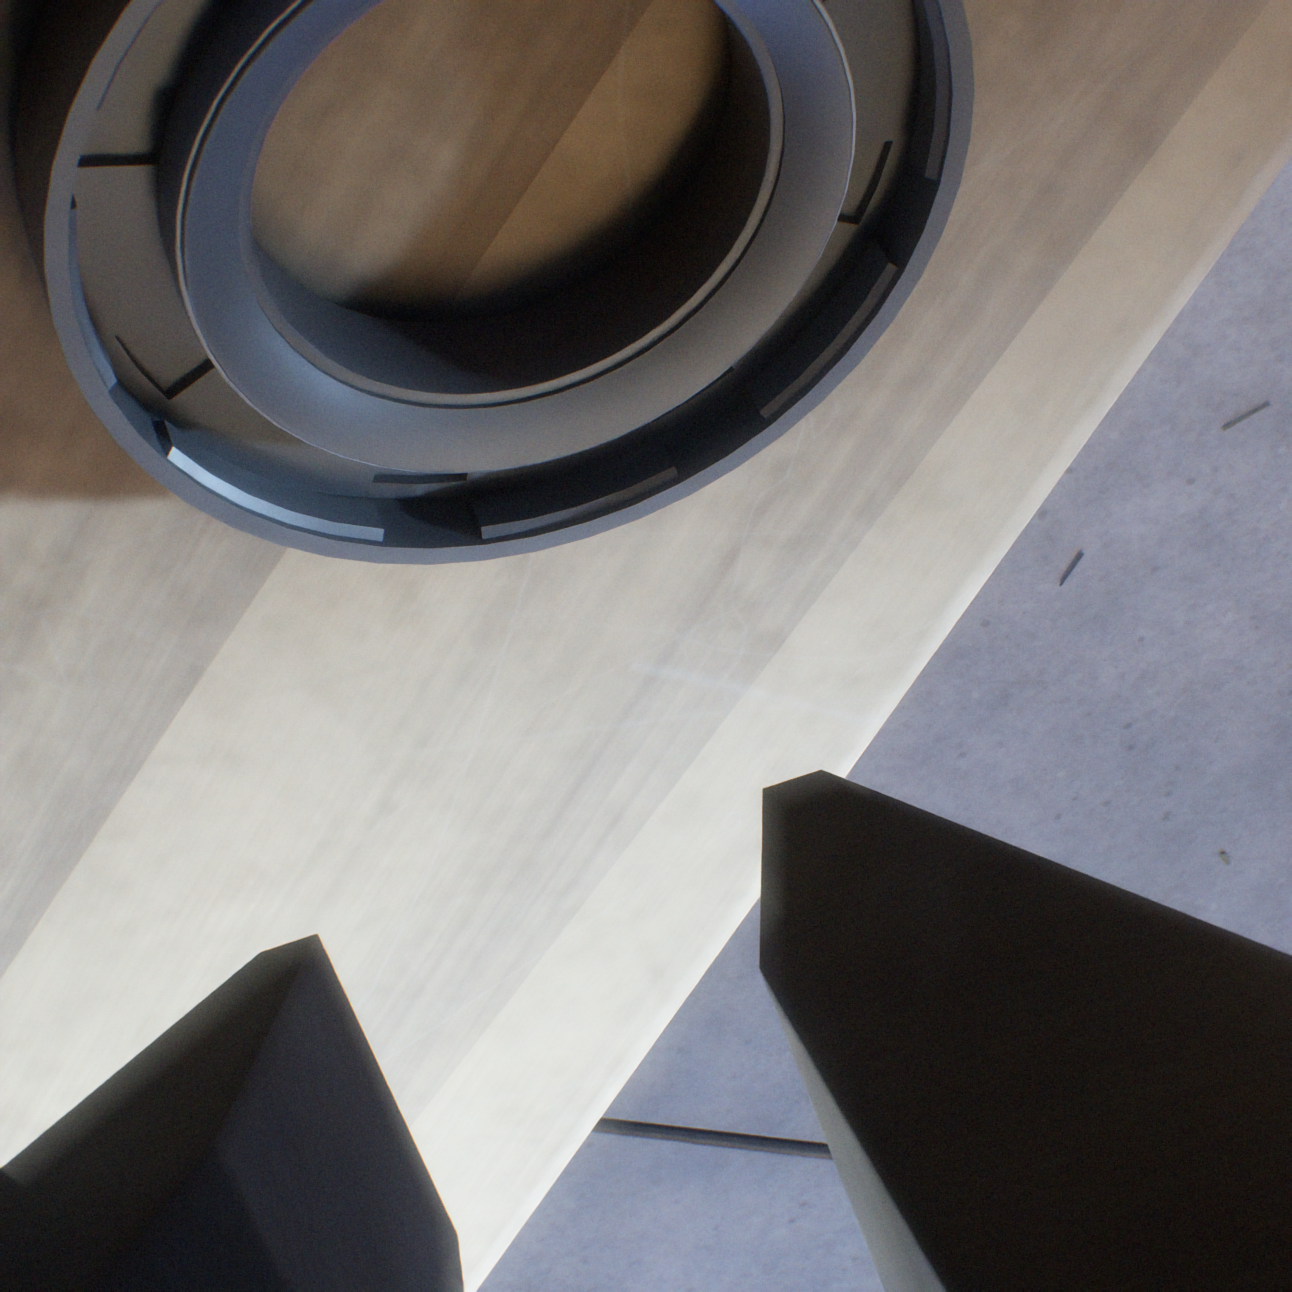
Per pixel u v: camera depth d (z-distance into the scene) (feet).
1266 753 4.219
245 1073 0.243
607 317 0.476
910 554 0.545
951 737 4.014
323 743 0.533
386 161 0.461
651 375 0.473
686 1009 4.212
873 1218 0.207
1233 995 0.187
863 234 0.479
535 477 0.491
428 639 0.525
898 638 0.558
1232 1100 0.171
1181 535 3.896
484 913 0.573
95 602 0.499
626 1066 0.615
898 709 3.951
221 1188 0.227
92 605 0.499
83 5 0.414
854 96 0.462
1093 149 0.498
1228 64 0.495
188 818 0.536
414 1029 0.588
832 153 0.454
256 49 0.415
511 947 0.581
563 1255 4.488
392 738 0.537
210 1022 0.261
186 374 0.461
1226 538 3.923
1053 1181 0.168
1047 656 3.968
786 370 0.484
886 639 0.557
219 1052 0.251
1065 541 3.843
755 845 0.582
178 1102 0.241
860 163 0.472
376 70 0.450
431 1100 0.603
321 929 0.563
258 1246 0.231
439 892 0.566
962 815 4.119
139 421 0.454
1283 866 4.391
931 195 0.465
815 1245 4.654
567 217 0.477
